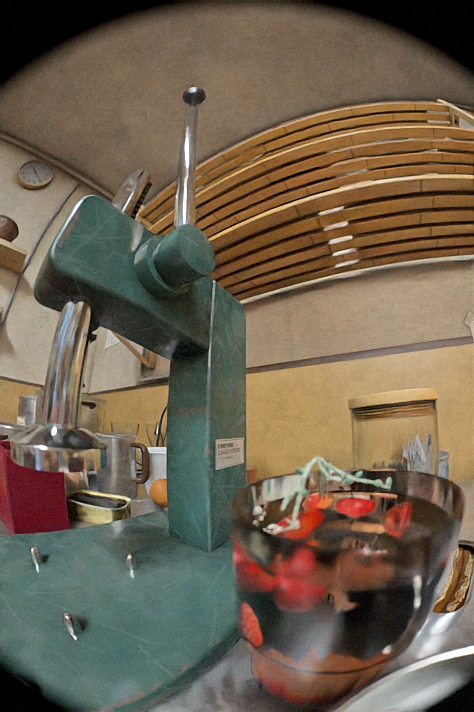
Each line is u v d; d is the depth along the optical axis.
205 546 0.165
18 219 0.635
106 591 0.083
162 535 0.187
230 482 0.205
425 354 0.363
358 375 0.434
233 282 0.531
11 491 0.120
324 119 0.343
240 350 0.253
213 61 0.320
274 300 0.579
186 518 0.182
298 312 0.536
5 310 0.672
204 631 0.067
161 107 0.600
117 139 0.750
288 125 0.386
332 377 0.463
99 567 0.107
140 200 0.160
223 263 0.471
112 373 0.985
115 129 0.666
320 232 0.357
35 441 0.076
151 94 0.485
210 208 0.530
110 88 0.339
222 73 0.414
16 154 0.395
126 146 0.829
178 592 0.101
